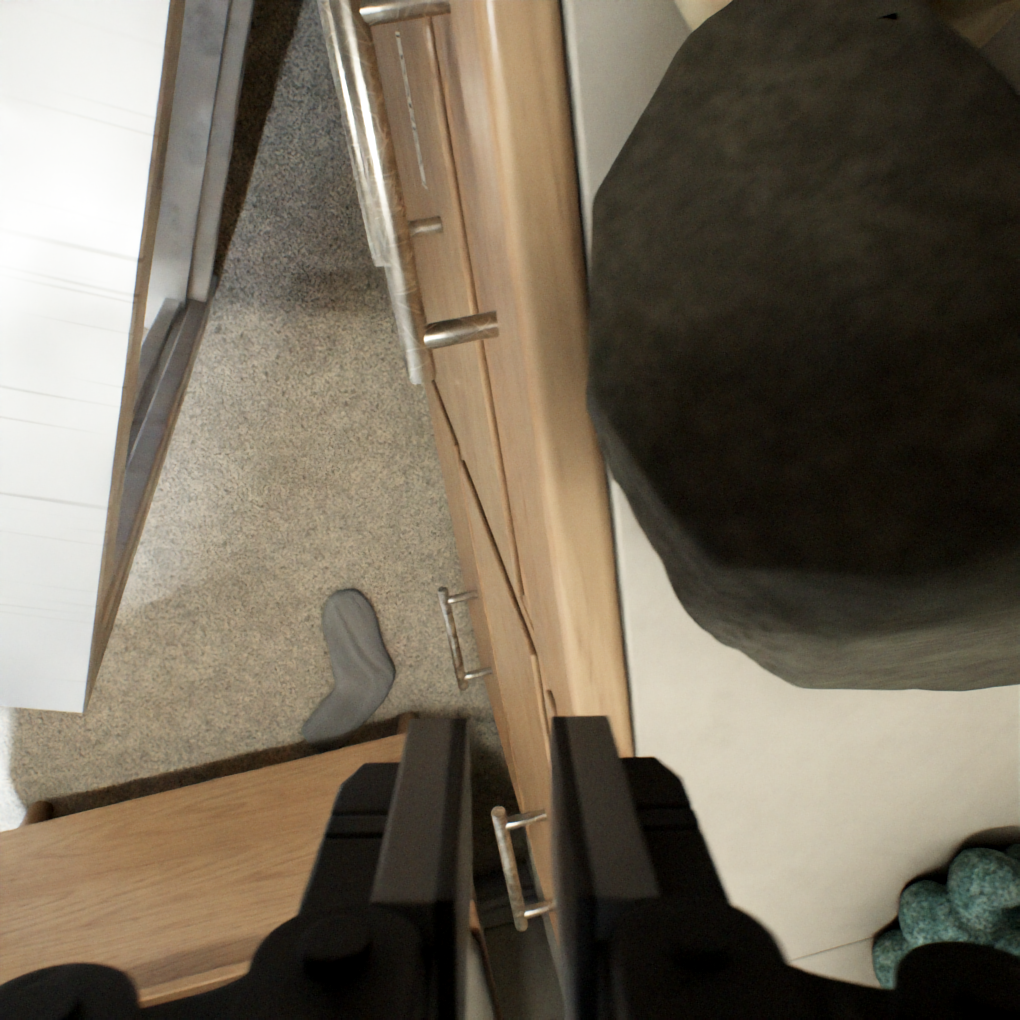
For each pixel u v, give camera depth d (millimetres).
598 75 167
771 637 141
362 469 1176
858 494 113
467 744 106
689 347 132
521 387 202
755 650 156
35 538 379
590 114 170
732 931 65
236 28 805
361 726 1370
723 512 122
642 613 227
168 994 968
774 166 131
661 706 243
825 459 116
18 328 340
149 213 334
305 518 1192
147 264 373
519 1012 1367
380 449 1168
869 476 113
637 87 169
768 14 139
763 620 134
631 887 74
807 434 119
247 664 1279
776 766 263
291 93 961
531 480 219
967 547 104
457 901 78
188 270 880
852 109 127
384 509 1209
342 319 1081
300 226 1024
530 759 668
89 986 62
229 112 834
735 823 271
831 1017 65
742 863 280
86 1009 60
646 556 219
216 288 1037
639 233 142
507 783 1484
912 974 62
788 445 120
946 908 286
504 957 1448
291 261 1039
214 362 1075
